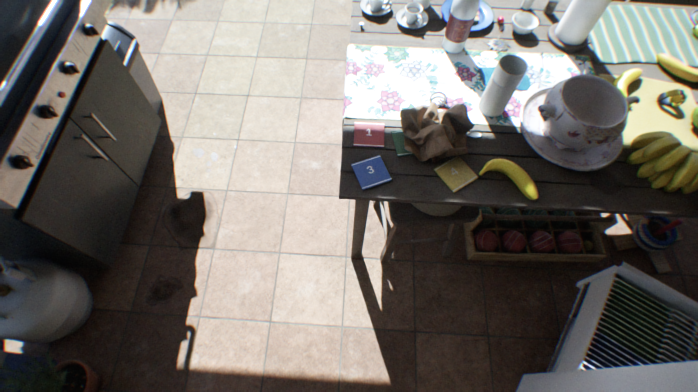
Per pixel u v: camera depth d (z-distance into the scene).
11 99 1.076
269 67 2.273
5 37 1.039
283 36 2.392
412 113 1.114
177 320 1.620
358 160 1.108
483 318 1.618
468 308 1.637
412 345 1.572
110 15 2.498
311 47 2.347
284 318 1.623
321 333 1.595
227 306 1.646
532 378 1.421
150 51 2.342
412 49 1.308
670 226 1.618
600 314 1.302
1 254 1.532
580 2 1.184
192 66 2.282
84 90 1.375
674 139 1.014
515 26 1.308
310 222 1.822
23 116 1.076
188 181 1.925
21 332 1.334
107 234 1.557
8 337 1.334
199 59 2.307
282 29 2.421
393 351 1.562
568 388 1.153
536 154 1.116
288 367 1.536
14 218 1.131
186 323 1.614
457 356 1.551
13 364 1.305
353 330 1.600
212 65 2.284
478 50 1.304
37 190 1.189
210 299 1.660
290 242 1.777
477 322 1.611
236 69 2.268
